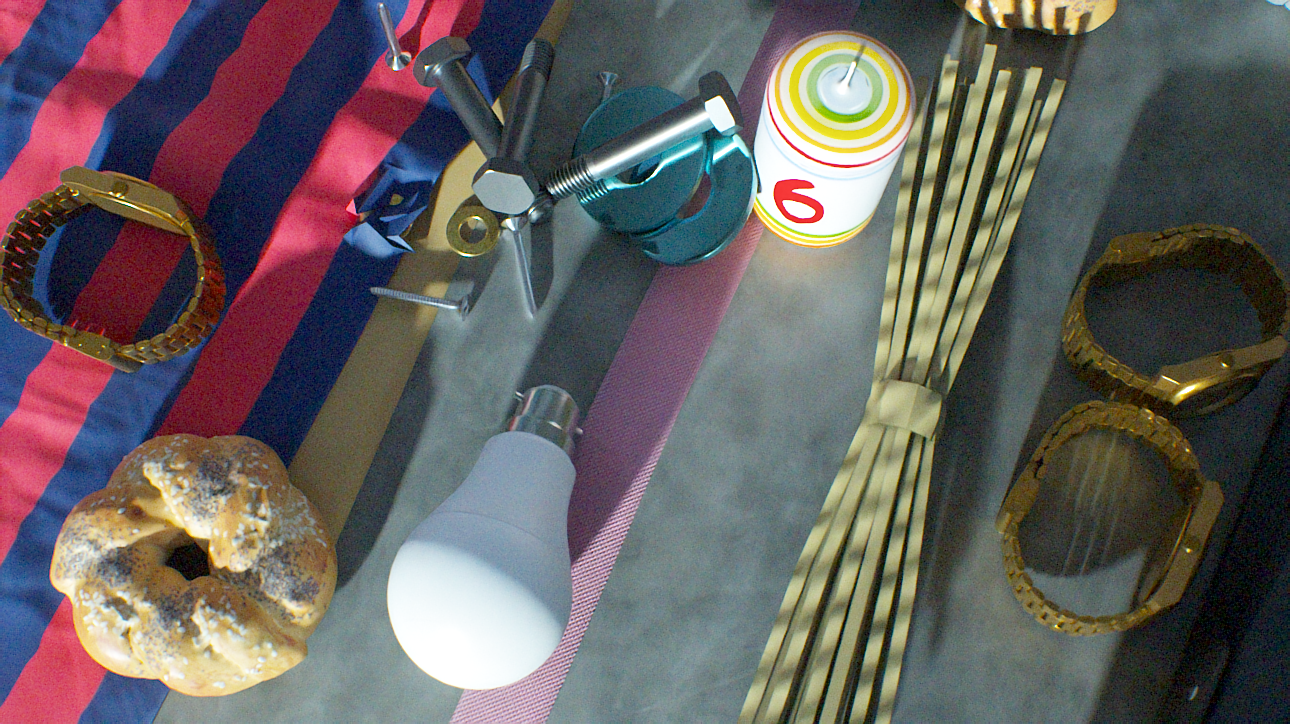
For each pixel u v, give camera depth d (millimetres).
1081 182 495
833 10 518
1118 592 447
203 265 456
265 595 423
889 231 489
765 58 511
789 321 478
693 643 443
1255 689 403
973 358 473
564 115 505
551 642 406
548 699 437
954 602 447
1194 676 419
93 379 472
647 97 484
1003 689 437
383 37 515
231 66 511
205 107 505
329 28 516
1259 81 508
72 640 443
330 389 470
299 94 506
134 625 419
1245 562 443
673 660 441
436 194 494
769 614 446
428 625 392
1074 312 455
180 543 438
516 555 396
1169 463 450
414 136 497
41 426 466
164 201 451
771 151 439
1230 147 499
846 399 469
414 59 511
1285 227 489
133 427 466
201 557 451
